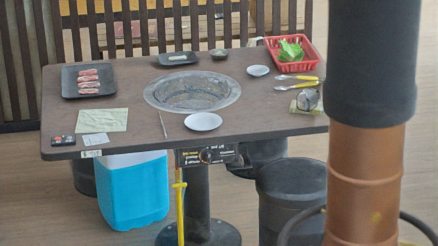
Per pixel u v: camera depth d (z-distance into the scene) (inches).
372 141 49.46
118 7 243.31
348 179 50.93
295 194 133.07
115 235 155.65
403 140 50.74
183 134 127.64
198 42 188.75
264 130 128.21
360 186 50.72
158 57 150.48
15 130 190.19
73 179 172.85
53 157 123.72
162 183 155.56
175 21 185.74
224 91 144.28
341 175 51.24
